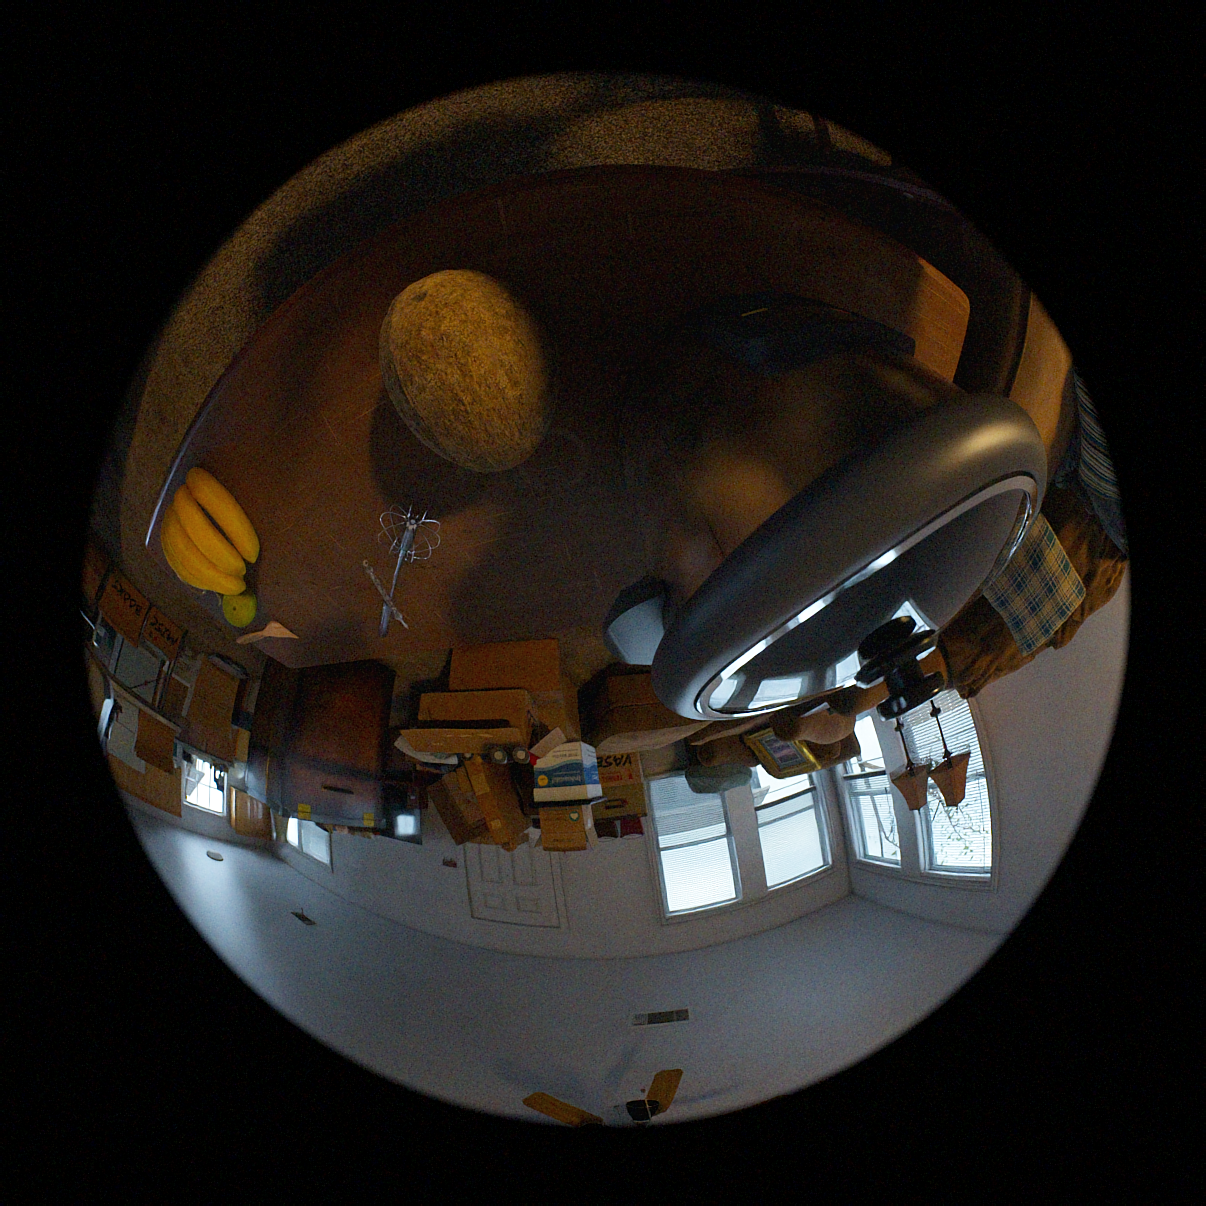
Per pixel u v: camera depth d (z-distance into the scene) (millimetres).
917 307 98
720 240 106
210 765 1053
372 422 185
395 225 66
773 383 85
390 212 137
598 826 2094
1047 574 201
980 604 511
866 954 549
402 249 83
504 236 98
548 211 87
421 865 2155
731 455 96
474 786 1233
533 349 117
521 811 1599
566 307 149
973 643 534
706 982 985
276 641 421
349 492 231
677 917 1748
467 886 2042
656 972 1253
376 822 933
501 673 1231
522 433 154
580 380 198
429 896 1946
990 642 473
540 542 336
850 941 784
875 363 61
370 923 1446
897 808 1219
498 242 101
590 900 1940
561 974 1299
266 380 108
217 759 1143
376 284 97
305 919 868
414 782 2264
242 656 1174
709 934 1582
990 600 431
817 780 2182
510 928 1780
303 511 228
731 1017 530
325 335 110
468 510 284
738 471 92
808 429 72
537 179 66
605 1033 558
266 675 910
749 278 129
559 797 1311
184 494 99
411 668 1467
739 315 102
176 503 91
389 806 2335
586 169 63
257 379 101
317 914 1088
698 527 109
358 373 147
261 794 585
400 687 1692
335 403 158
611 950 1609
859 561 56
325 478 209
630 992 1014
